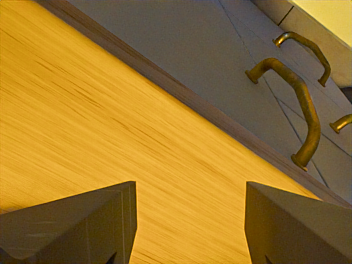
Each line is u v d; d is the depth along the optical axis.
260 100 0.456
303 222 0.065
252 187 0.095
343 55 1.190
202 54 0.424
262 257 0.088
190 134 0.251
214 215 0.287
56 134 0.239
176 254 0.302
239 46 0.568
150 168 0.260
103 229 0.080
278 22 1.116
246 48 0.599
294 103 0.562
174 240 0.294
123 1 0.369
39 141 0.240
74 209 0.075
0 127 0.233
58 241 0.060
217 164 0.265
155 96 0.235
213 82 0.387
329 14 0.249
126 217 0.096
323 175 0.427
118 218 0.090
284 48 0.843
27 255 0.052
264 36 0.773
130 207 0.099
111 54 0.223
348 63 1.205
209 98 0.351
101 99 0.232
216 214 0.286
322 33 1.147
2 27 0.205
